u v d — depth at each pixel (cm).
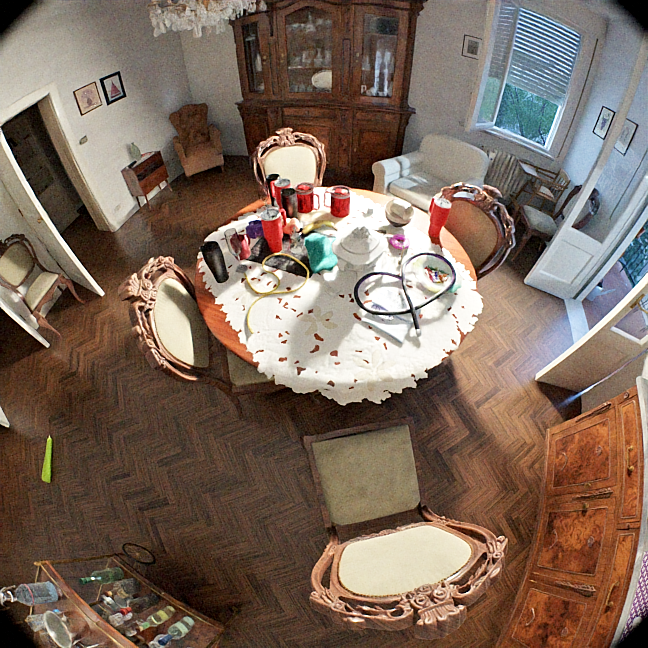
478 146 258.5
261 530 121.2
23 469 113.7
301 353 96.7
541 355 178.4
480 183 217.5
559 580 60.5
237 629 82.3
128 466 134.8
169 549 108.2
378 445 104.1
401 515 91.4
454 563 47.4
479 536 57.5
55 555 81.9
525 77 168.5
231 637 78.1
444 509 125.2
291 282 115.3
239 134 347.0
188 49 227.1
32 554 73.2
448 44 169.6
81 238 281.6
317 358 95.6
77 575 79.0
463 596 34.2
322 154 177.3
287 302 109.5
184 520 120.3
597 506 67.3
